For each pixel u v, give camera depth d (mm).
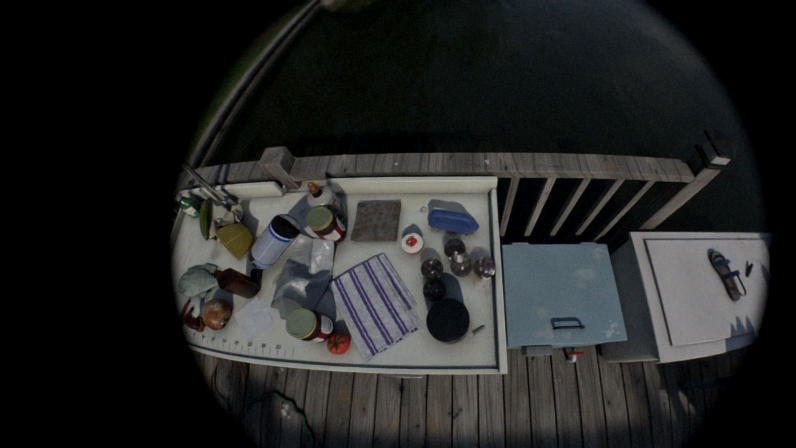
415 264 803
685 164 911
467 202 903
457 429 1347
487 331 719
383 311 733
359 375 1458
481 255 818
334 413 1363
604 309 1140
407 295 758
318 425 1330
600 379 1459
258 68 3718
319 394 1403
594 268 1225
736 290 1018
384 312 731
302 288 726
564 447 1301
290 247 824
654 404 1381
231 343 685
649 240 1184
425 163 890
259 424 1301
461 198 910
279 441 1273
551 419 1366
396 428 1342
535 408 1393
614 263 1376
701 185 927
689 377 1437
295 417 1340
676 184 990
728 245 1176
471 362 684
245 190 867
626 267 1263
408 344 703
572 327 1071
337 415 1359
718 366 1453
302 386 1418
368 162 892
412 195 914
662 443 1278
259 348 684
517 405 1400
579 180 994
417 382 1450
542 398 1415
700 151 842
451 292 766
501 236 1387
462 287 773
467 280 782
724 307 1039
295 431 1306
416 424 1354
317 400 1389
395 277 780
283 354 681
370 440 1310
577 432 1333
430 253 819
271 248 699
